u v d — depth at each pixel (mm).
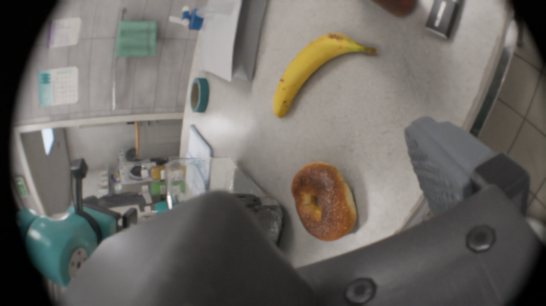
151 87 1743
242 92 464
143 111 1815
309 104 323
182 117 2062
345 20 258
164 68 1718
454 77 171
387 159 239
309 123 327
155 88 1769
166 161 4993
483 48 141
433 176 61
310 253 345
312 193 301
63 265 172
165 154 3870
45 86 1109
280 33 357
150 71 1660
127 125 4656
